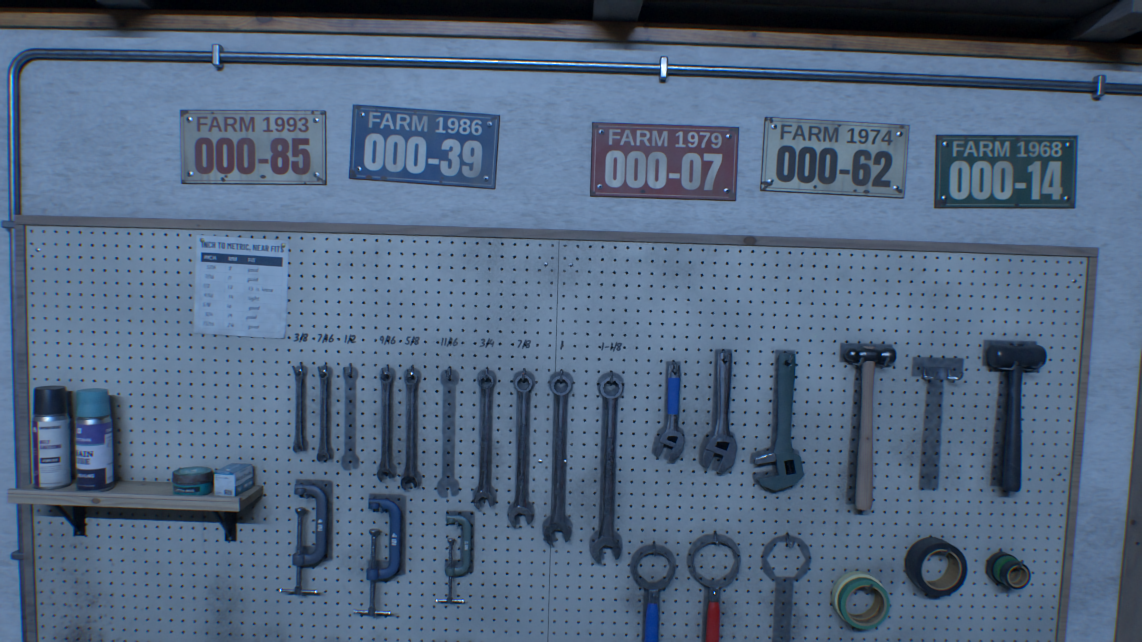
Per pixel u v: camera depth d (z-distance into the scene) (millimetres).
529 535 1699
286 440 1680
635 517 1698
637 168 1662
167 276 1651
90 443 1576
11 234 1646
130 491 1606
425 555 1701
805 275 1661
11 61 1639
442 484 1689
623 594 1711
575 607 1712
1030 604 1720
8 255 1670
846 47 1638
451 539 1672
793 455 1659
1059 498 1702
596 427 1682
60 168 1657
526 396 1655
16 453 1682
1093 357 1704
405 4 1684
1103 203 1678
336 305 1658
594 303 1662
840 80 1655
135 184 1661
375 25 1628
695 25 1632
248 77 1646
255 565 1700
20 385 1661
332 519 1693
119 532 1693
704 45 1647
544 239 1651
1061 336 1675
